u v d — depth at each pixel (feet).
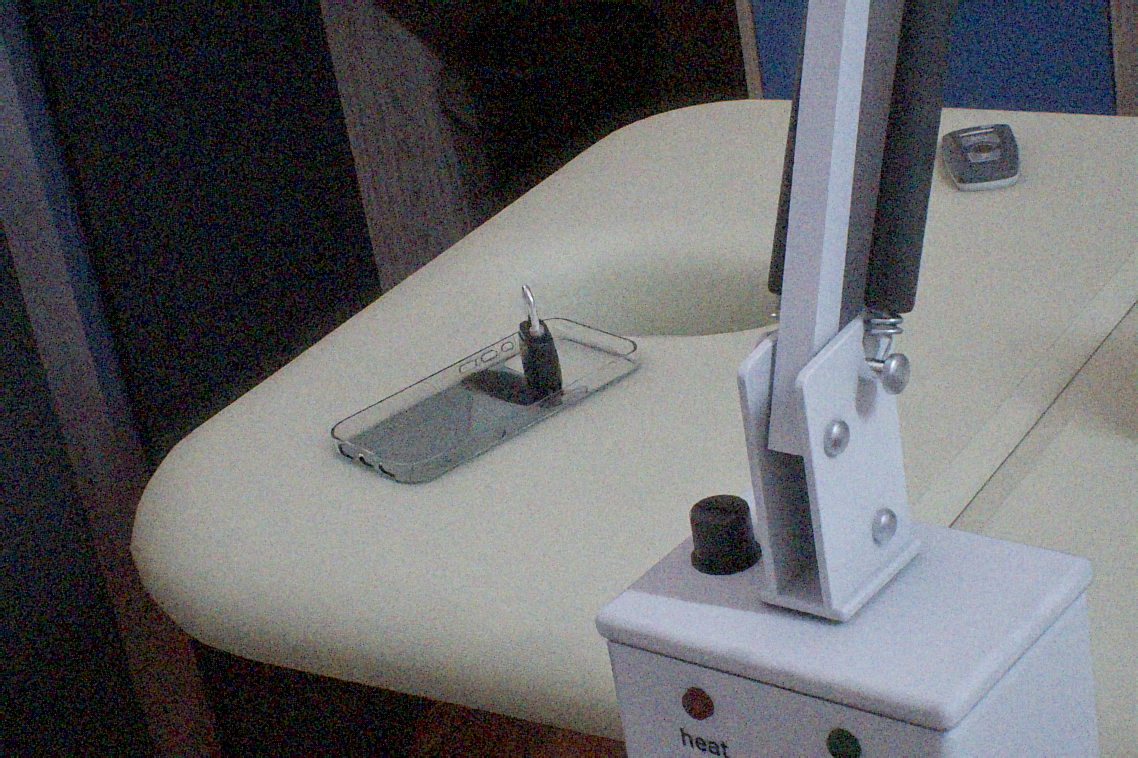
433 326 4.197
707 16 10.396
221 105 5.699
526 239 4.497
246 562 3.648
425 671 3.477
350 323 4.311
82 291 4.878
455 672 3.441
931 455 3.476
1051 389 3.628
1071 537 3.206
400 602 3.485
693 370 3.864
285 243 6.075
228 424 3.979
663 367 3.893
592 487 3.557
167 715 5.300
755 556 1.951
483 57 10.035
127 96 5.157
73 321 4.868
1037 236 4.125
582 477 3.591
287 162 6.129
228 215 5.698
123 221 5.094
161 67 5.353
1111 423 3.475
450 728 6.974
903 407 3.627
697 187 4.597
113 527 5.089
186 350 5.389
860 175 1.843
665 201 4.558
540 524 3.485
